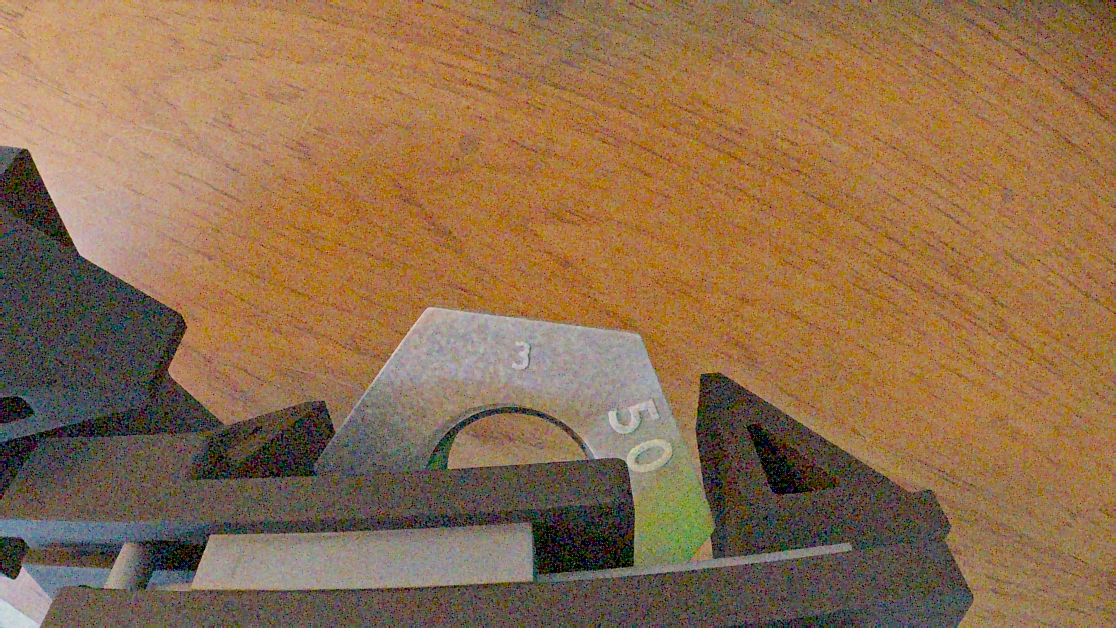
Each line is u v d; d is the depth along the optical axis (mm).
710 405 128
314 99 241
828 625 65
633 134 240
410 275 245
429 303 246
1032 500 246
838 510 103
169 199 245
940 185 238
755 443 125
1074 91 233
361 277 246
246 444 105
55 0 240
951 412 244
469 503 78
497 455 250
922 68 235
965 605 65
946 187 238
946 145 237
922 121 236
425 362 119
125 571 76
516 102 240
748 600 65
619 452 119
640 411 118
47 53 242
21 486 82
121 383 100
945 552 67
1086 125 234
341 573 73
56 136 245
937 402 244
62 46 242
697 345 245
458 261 245
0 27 241
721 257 242
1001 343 242
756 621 63
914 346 243
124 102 243
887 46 235
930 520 99
